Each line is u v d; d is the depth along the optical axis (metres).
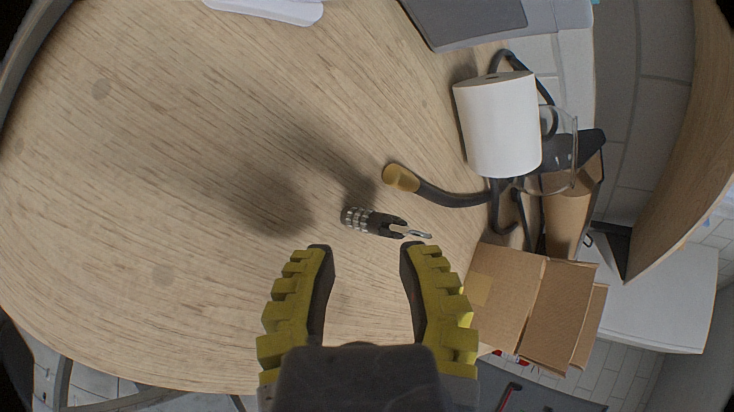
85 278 0.064
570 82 0.438
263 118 0.124
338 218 0.173
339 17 0.143
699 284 0.419
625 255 0.706
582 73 0.396
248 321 0.133
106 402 0.149
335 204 0.169
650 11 0.155
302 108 0.140
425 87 0.223
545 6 0.118
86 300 0.064
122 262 0.080
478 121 0.230
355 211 0.163
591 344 0.410
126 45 0.062
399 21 0.184
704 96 0.132
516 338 0.280
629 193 0.616
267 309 0.080
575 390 1.503
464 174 0.307
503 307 0.310
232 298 0.125
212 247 0.114
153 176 0.088
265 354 0.063
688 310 0.429
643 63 0.261
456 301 0.083
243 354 0.131
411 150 0.221
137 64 0.070
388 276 0.224
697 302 0.400
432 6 0.162
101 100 0.061
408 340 0.273
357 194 0.182
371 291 0.210
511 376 2.021
